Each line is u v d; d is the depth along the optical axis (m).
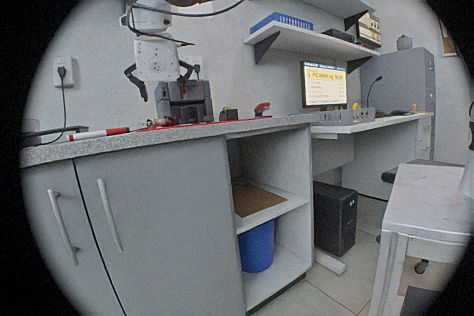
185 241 0.535
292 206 0.810
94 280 0.411
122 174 0.434
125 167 0.436
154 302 0.498
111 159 0.418
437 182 0.408
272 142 0.987
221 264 0.609
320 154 1.531
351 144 1.773
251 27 1.213
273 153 0.997
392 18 2.030
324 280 0.946
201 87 0.757
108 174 0.417
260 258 0.876
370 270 0.960
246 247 0.854
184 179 0.517
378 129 1.600
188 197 0.528
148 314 0.491
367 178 1.756
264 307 0.834
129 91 0.933
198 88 0.752
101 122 0.880
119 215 0.437
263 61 1.358
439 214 0.286
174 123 0.588
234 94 1.261
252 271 0.891
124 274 0.451
